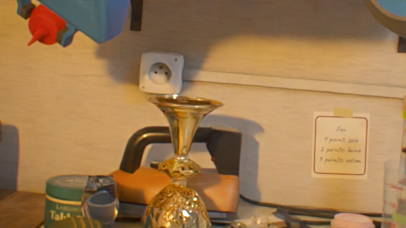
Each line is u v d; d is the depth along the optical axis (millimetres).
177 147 1190
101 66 1516
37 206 1438
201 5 1498
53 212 1191
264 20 1496
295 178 1517
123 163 1350
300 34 1495
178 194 1183
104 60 1515
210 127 1366
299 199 1520
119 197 1342
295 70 1501
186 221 1169
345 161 1509
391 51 1490
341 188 1515
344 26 1490
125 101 1520
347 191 1515
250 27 1498
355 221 1247
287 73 1502
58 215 1187
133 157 1347
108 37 1001
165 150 1524
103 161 1531
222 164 1353
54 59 1519
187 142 1190
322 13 1490
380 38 1489
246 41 1500
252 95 1508
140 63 1512
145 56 1471
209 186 1334
